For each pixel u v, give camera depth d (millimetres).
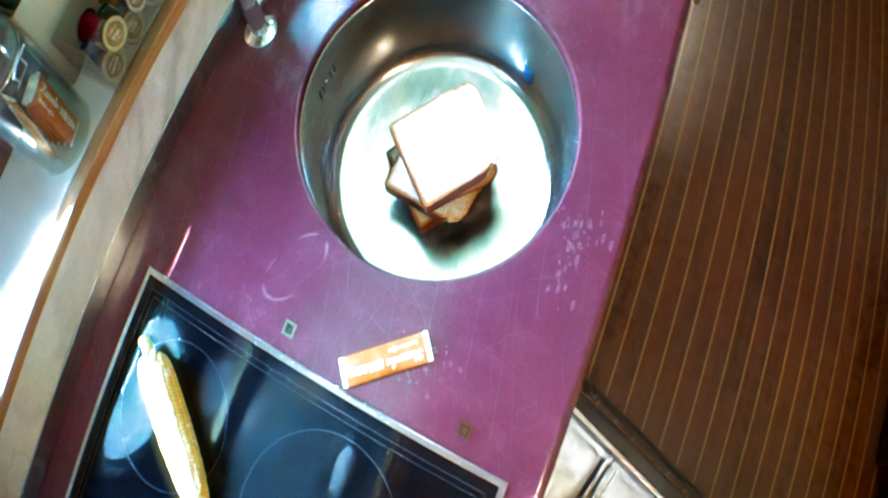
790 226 1628
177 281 690
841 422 1479
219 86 756
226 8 747
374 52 892
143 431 641
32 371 576
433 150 797
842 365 1520
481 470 627
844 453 1456
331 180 894
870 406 1485
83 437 643
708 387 1522
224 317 674
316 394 650
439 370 658
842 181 1662
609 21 766
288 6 784
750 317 1565
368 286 684
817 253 1606
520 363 658
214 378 656
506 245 875
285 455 634
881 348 1526
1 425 535
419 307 676
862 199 1645
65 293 607
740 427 1492
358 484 626
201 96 753
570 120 785
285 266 692
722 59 1770
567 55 753
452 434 641
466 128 804
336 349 666
